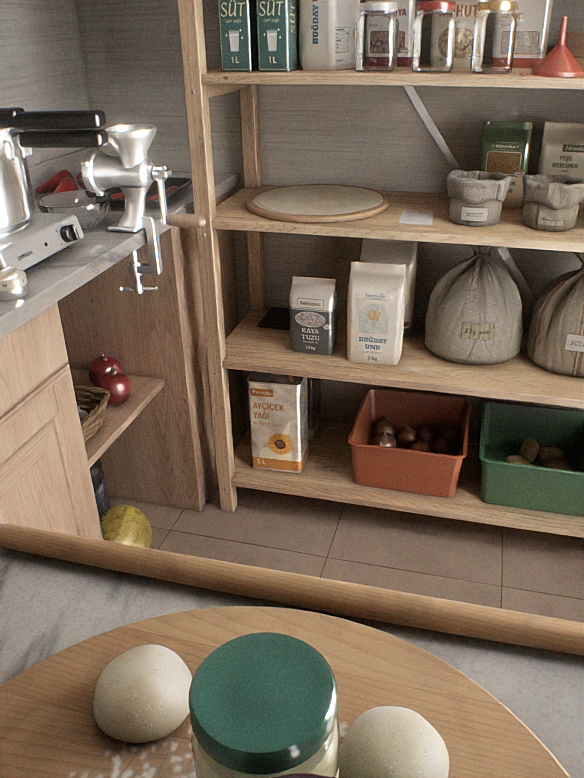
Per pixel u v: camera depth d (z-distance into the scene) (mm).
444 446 2020
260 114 1862
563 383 1656
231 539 1925
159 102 1918
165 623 486
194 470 1962
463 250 1892
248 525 1977
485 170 1652
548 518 1797
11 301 1093
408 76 1359
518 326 1729
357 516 2005
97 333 1826
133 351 1823
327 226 1554
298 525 1974
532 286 1889
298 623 484
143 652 419
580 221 1570
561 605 1686
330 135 1841
